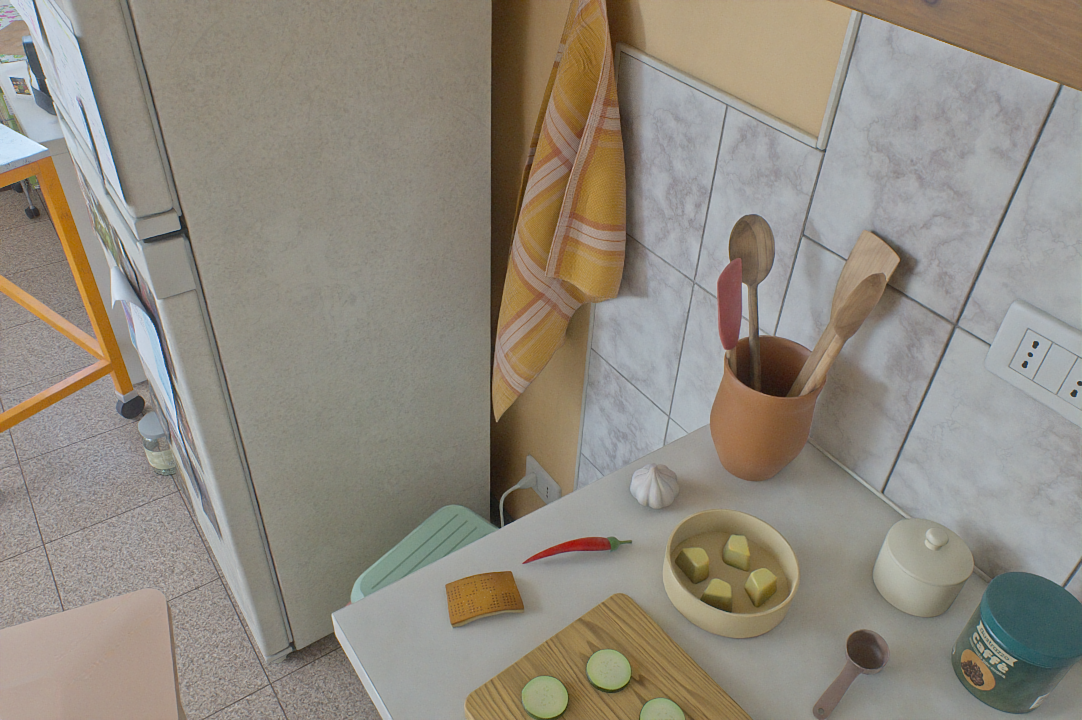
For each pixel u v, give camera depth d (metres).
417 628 0.837
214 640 1.812
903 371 0.907
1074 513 0.799
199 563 1.963
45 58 1.292
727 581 0.886
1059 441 0.787
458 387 1.598
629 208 1.211
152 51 0.977
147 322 1.310
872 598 0.884
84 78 0.973
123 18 0.946
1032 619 0.754
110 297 2.217
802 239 0.962
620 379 1.385
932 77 0.770
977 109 0.745
